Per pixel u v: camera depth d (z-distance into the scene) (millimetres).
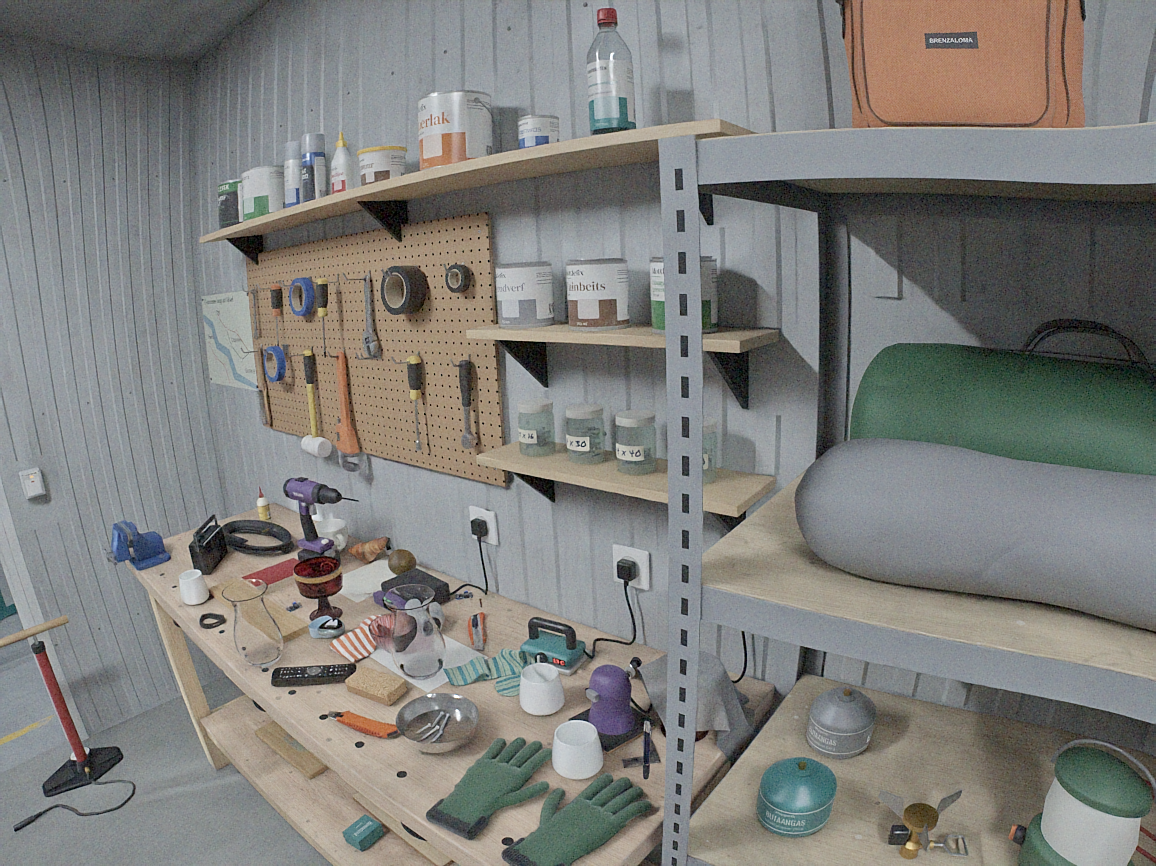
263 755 1848
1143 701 412
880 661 559
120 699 2229
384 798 951
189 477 2497
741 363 1091
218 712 2044
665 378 1217
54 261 1908
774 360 1089
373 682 1219
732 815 832
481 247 1397
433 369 1573
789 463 1111
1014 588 520
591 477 1178
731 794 875
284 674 1238
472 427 1533
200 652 2554
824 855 730
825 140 493
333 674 1251
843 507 611
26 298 1849
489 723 1144
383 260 1607
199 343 2472
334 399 1876
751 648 1226
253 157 1986
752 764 935
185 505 2488
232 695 2523
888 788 832
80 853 1619
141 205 2155
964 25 505
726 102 1027
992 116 520
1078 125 538
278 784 1722
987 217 818
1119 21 653
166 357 2359
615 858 819
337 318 1783
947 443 696
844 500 612
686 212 583
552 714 1168
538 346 1356
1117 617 464
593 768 988
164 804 1827
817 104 931
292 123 1802
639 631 1394
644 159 1110
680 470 648
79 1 1565
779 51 947
